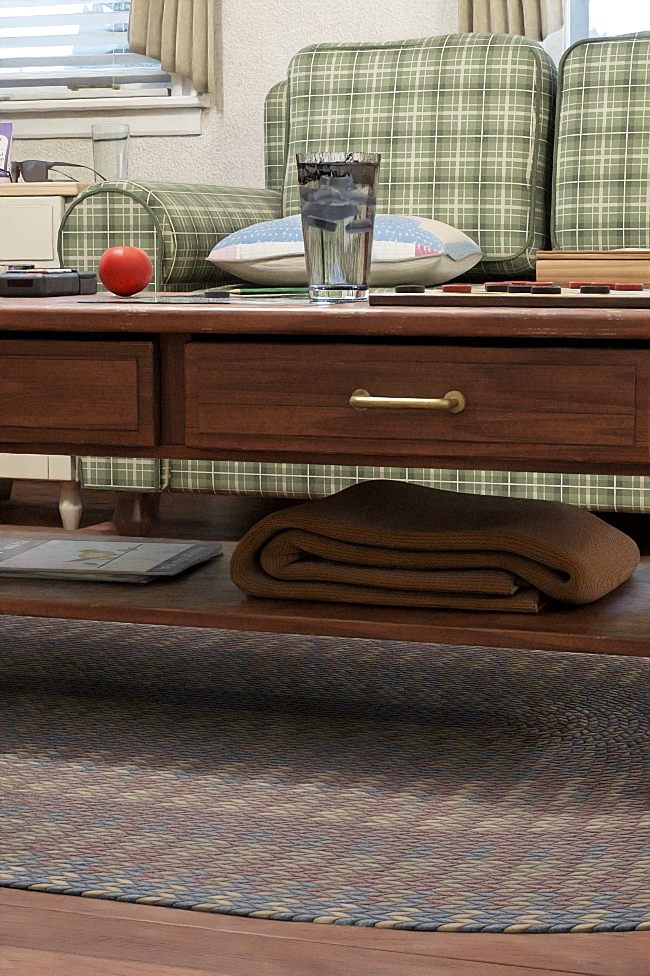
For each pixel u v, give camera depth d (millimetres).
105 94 4318
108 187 3353
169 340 1968
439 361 1858
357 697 2270
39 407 1999
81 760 1992
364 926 1513
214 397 1935
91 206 3367
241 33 4204
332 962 1440
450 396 1853
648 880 1610
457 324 1831
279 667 2433
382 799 1850
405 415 1872
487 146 3655
